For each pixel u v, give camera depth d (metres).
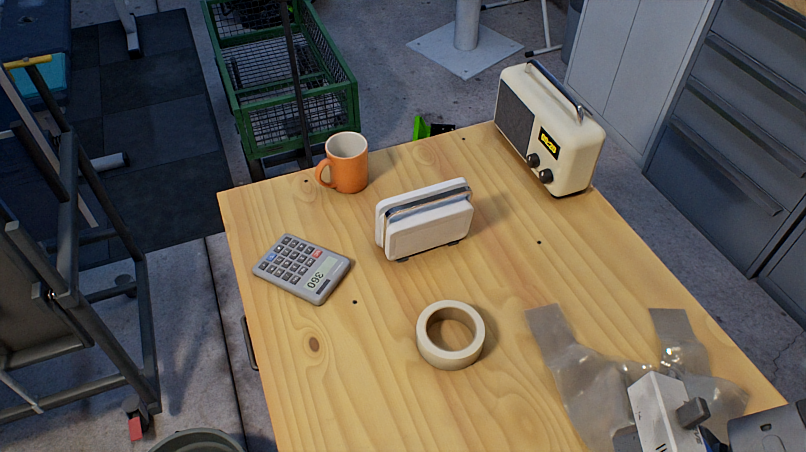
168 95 2.790
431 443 0.767
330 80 2.326
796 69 1.603
